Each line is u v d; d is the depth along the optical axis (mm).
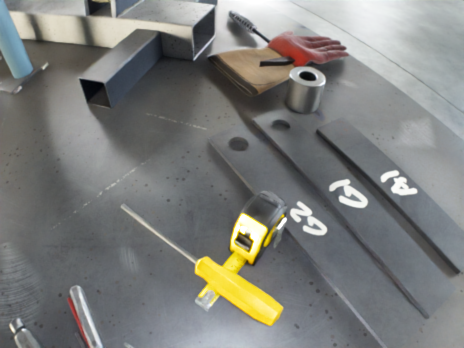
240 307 319
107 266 360
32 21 668
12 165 452
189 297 342
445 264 367
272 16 780
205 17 660
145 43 562
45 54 665
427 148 497
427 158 482
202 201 421
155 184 436
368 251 380
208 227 398
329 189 428
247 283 327
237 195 428
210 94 560
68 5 662
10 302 321
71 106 539
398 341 303
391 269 356
